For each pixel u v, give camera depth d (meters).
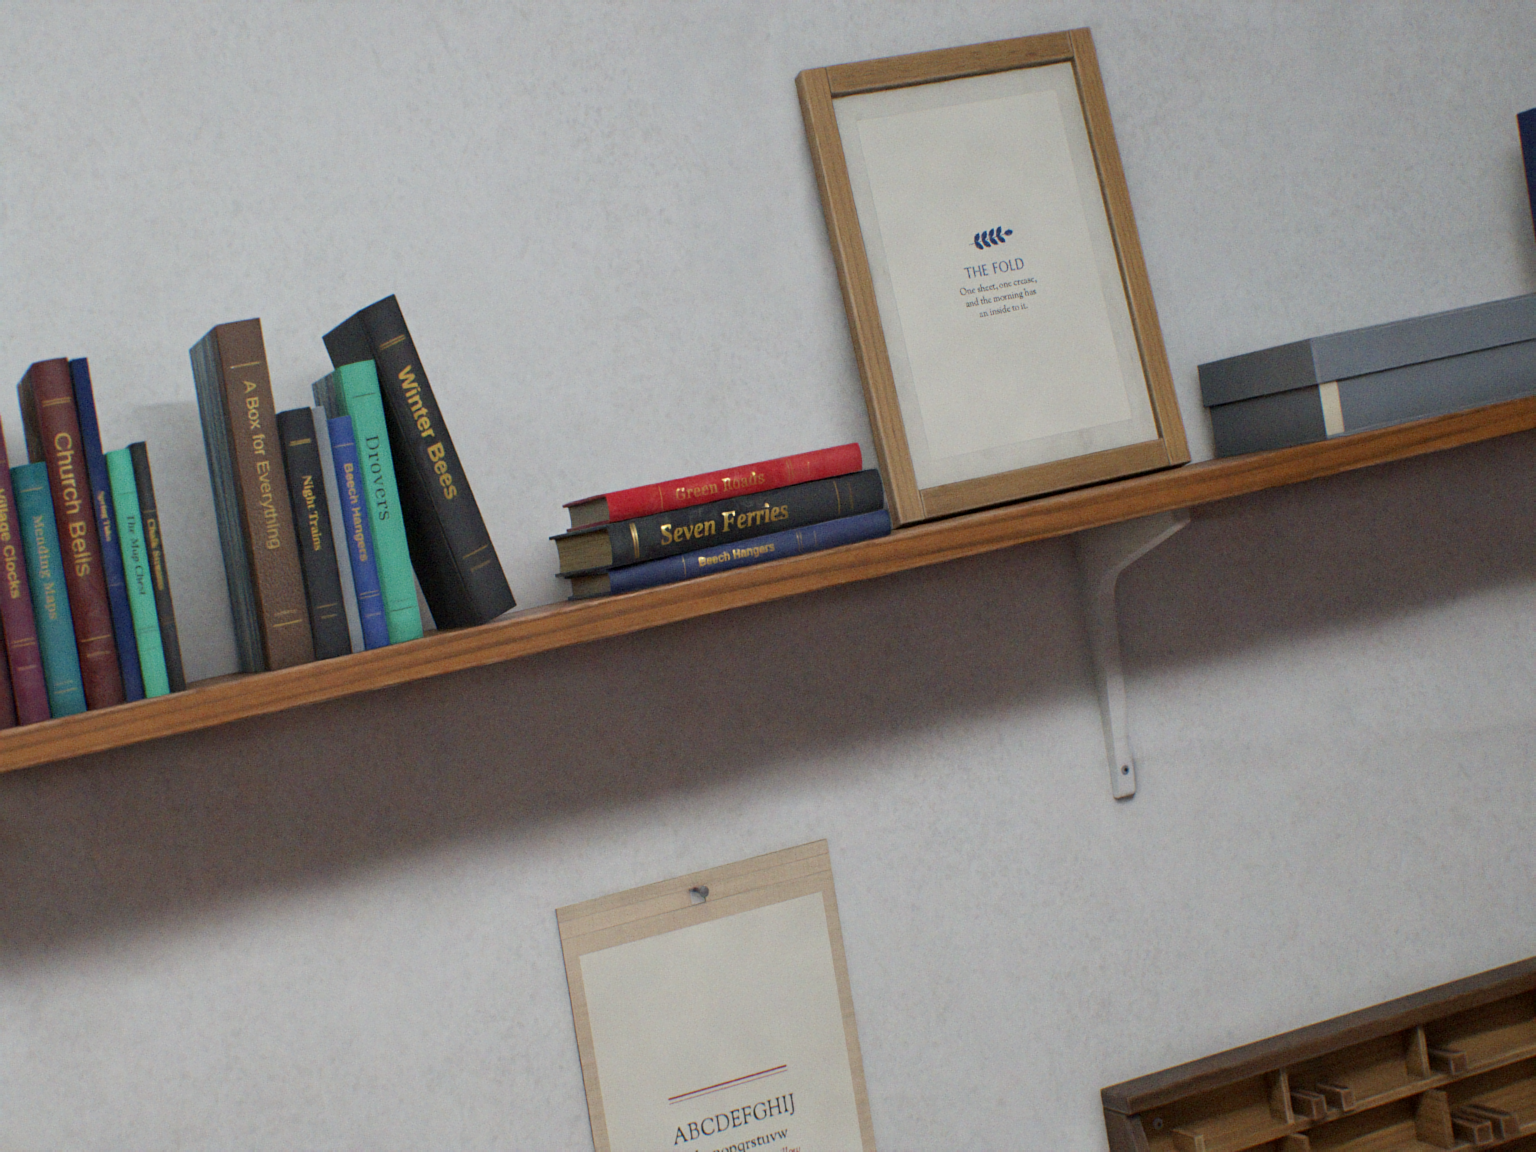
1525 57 2.449
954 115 2.232
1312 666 2.354
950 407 2.182
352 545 1.865
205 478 2.030
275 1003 2.036
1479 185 2.428
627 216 2.151
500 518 2.108
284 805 2.043
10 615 1.783
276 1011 2.037
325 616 1.852
